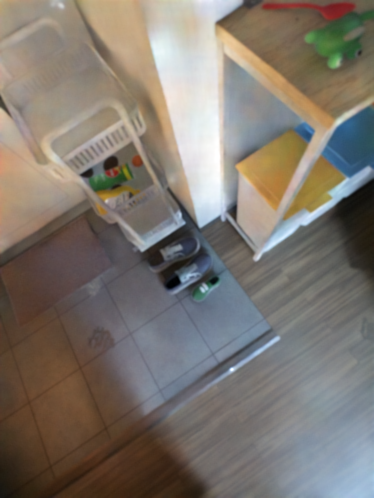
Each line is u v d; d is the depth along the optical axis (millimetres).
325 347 1036
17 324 1277
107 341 1181
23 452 1090
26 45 714
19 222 1303
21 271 1356
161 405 1062
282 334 1076
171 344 1133
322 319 1070
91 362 1163
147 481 989
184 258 1233
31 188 1175
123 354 1152
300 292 1116
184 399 1053
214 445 992
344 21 323
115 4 433
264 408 1004
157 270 1222
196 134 643
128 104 703
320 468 920
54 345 1214
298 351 1047
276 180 769
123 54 575
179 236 1289
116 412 1082
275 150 802
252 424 994
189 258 1244
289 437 963
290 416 982
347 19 325
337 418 958
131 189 877
